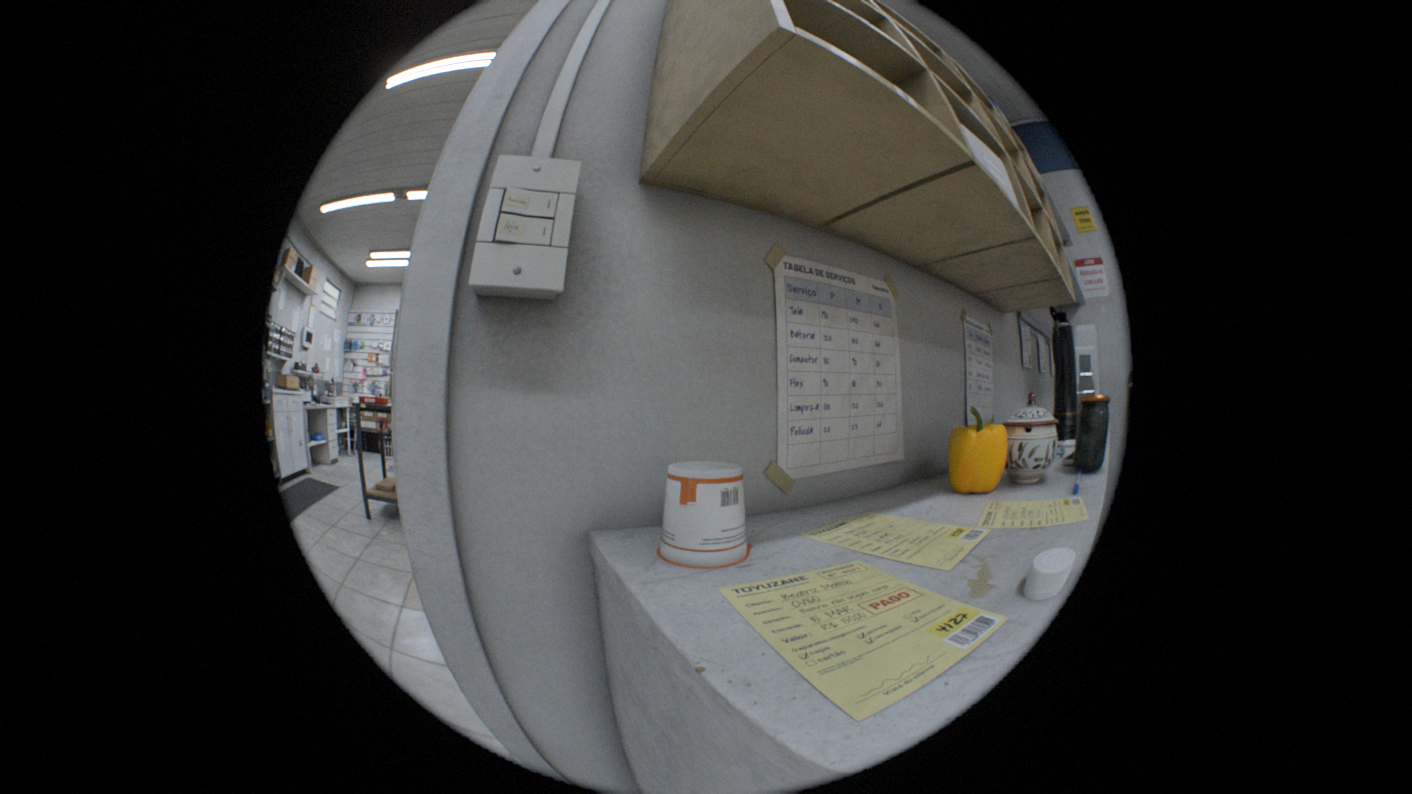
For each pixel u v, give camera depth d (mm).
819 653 136
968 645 103
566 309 334
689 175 352
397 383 256
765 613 183
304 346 2754
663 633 165
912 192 333
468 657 245
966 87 348
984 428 421
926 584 187
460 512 281
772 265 425
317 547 1072
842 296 466
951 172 276
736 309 404
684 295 381
